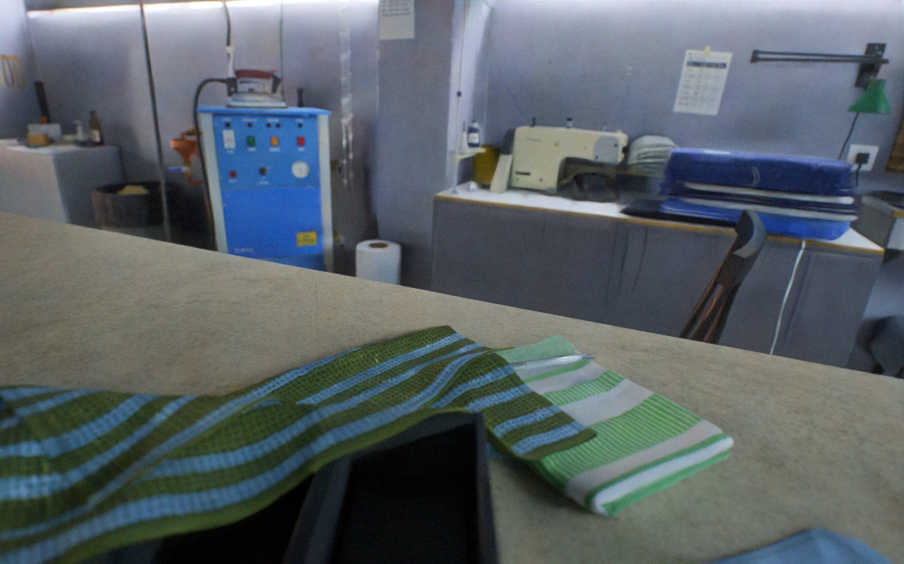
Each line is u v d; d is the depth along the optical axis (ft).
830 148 5.815
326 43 7.660
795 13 5.518
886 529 1.213
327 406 1.235
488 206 5.576
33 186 9.255
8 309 2.151
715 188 4.881
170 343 1.941
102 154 9.635
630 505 1.264
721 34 5.834
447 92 5.867
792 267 4.678
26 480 0.995
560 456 1.358
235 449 1.124
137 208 8.465
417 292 2.557
